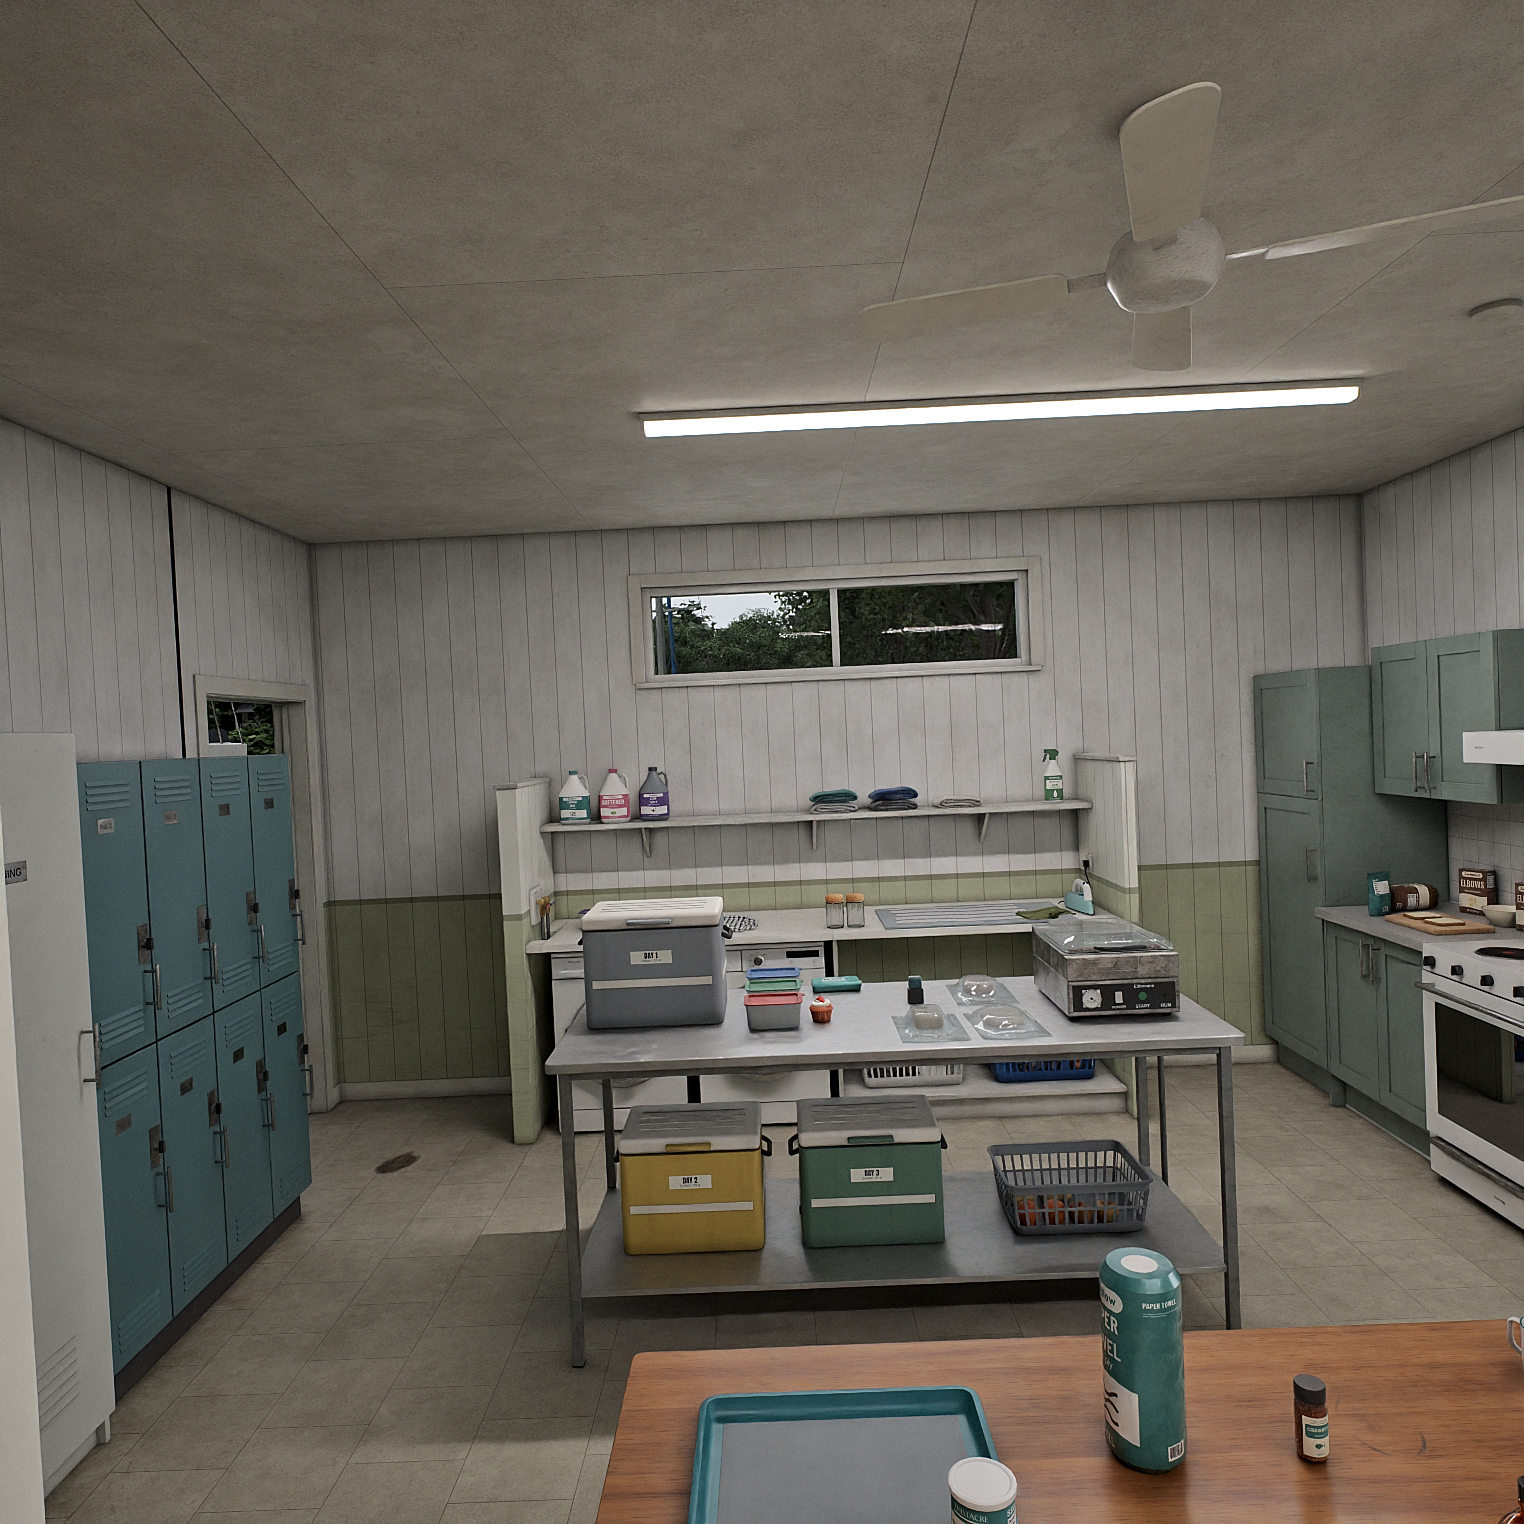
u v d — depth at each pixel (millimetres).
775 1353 1806
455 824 5418
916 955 5410
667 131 1873
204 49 1602
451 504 4657
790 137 1910
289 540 5172
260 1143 3729
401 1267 3663
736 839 5405
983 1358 1764
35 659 3340
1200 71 1769
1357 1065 4541
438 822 5419
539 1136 4830
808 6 1567
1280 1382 1666
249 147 1864
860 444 3983
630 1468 1537
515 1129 4746
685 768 5399
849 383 3277
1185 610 5353
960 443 4033
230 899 3600
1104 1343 1514
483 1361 3080
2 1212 583
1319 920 4790
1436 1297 3187
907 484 4672
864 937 4728
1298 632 5349
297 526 4962
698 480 4426
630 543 5374
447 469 4071
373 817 5422
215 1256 3407
